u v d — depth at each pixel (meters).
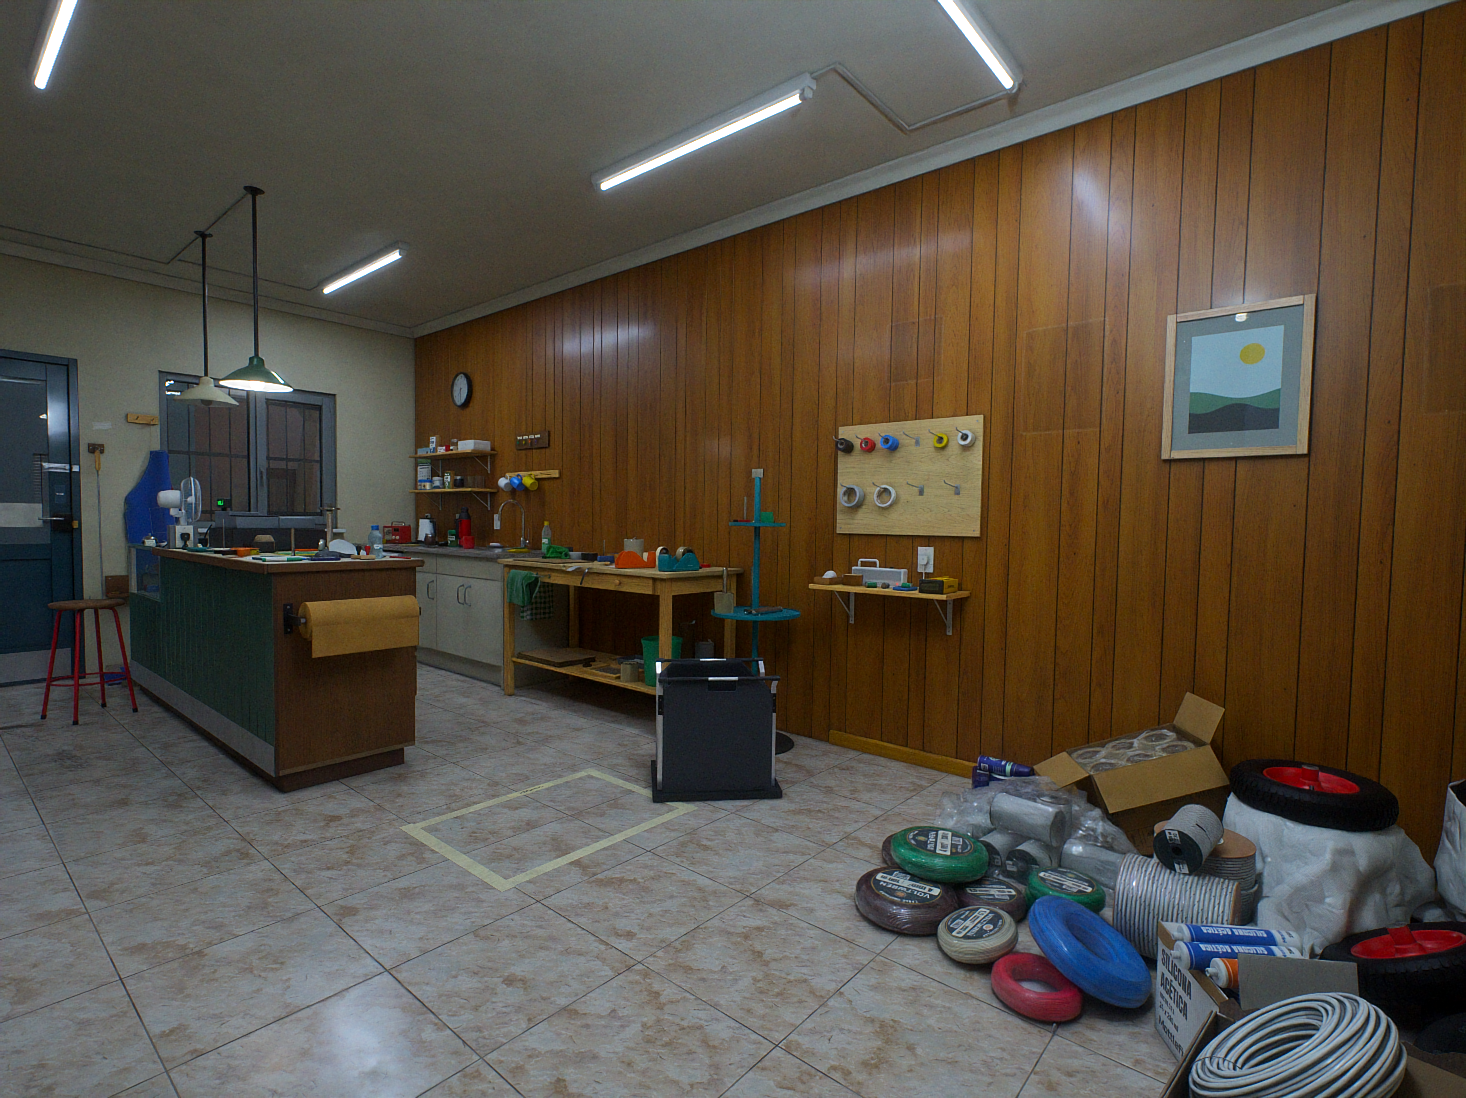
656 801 2.830
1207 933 1.461
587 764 3.262
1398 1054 0.944
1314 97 2.351
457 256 4.538
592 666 4.174
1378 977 1.575
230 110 2.937
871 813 2.759
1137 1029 1.593
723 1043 1.530
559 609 4.954
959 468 3.141
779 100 2.736
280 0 2.304
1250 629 2.498
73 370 4.684
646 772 3.170
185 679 3.649
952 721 3.211
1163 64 2.553
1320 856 1.915
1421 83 2.188
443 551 5.017
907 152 3.184
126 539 4.914
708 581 3.811
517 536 5.397
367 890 2.133
